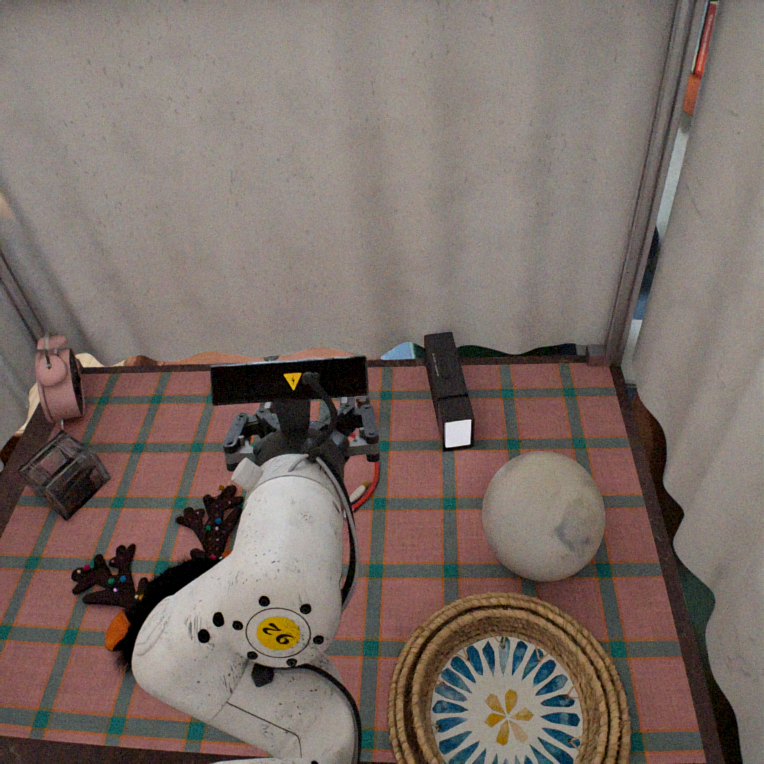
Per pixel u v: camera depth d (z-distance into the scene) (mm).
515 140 857
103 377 1174
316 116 855
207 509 944
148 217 997
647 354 996
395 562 872
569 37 768
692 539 800
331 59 798
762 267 625
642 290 1547
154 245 1031
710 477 734
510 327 1088
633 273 959
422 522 911
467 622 757
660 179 840
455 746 689
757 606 629
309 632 365
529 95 811
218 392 484
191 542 919
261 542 381
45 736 744
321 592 363
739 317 678
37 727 752
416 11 753
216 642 369
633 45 767
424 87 817
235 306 1095
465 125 861
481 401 1058
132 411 1108
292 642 367
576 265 1015
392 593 841
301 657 374
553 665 739
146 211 990
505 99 823
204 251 1029
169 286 1088
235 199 955
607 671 711
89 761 723
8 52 814
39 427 1102
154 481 1000
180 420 1084
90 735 743
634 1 733
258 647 368
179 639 375
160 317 1121
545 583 832
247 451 540
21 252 1055
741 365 693
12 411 1080
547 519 735
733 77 670
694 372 843
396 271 1057
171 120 871
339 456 507
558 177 903
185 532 931
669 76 744
